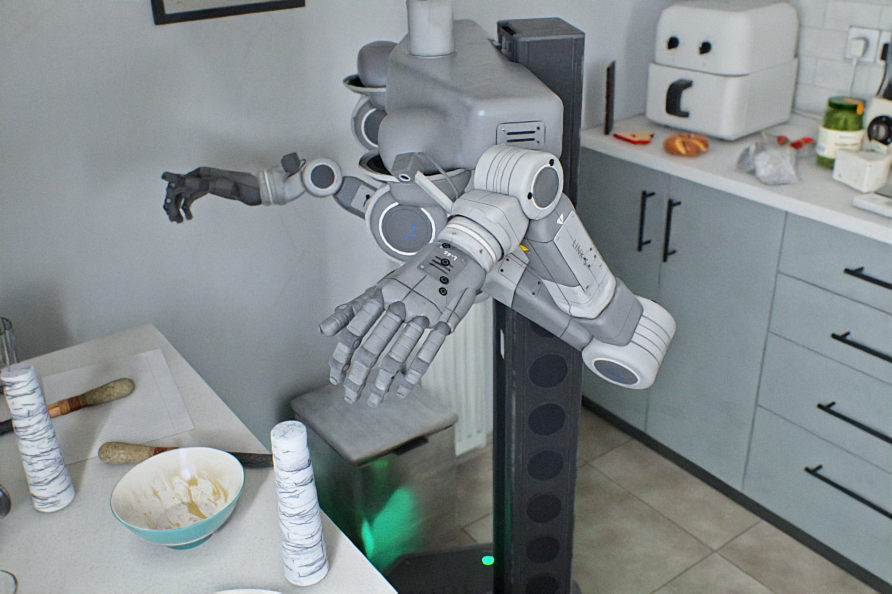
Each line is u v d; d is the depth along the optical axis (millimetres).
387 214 964
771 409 2040
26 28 1464
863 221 1697
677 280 2166
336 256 2001
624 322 992
